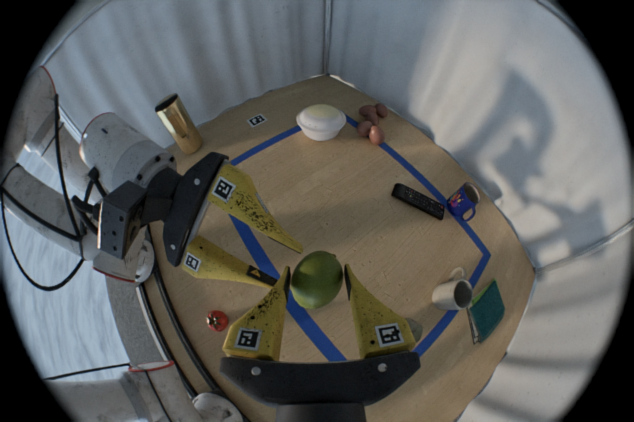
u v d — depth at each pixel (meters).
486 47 0.232
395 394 0.296
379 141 0.606
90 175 0.086
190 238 0.163
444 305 0.357
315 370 0.082
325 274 0.176
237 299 0.416
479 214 0.523
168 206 0.133
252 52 0.585
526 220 0.425
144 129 0.529
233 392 0.296
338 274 0.185
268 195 0.547
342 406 0.056
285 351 0.363
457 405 0.233
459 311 0.386
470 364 0.300
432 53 0.416
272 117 0.717
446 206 0.535
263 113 0.734
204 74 0.543
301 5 0.487
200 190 0.141
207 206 0.162
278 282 0.166
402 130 0.693
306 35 0.663
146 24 0.193
